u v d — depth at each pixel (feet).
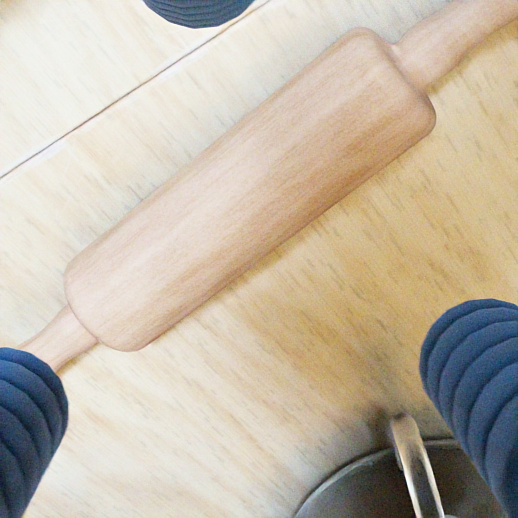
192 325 1.243
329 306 1.245
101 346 1.250
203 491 1.445
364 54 0.922
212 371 1.296
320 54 0.975
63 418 0.361
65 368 1.267
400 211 1.163
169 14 0.307
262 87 1.044
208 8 0.282
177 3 0.263
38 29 0.981
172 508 1.463
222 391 1.321
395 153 0.967
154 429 1.354
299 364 1.303
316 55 1.027
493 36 1.033
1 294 1.183
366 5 0.998
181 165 1.095
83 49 0.998
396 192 1.146
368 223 1.170
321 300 1.237
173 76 1.027
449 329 0.352
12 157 1.068
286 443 1.397
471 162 1.130
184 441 1.374
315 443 1.403
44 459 0.328
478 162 1.131
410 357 1.315
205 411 1.341
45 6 0.967
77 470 1.390
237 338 1.264
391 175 1.130
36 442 0.321
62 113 1.041
